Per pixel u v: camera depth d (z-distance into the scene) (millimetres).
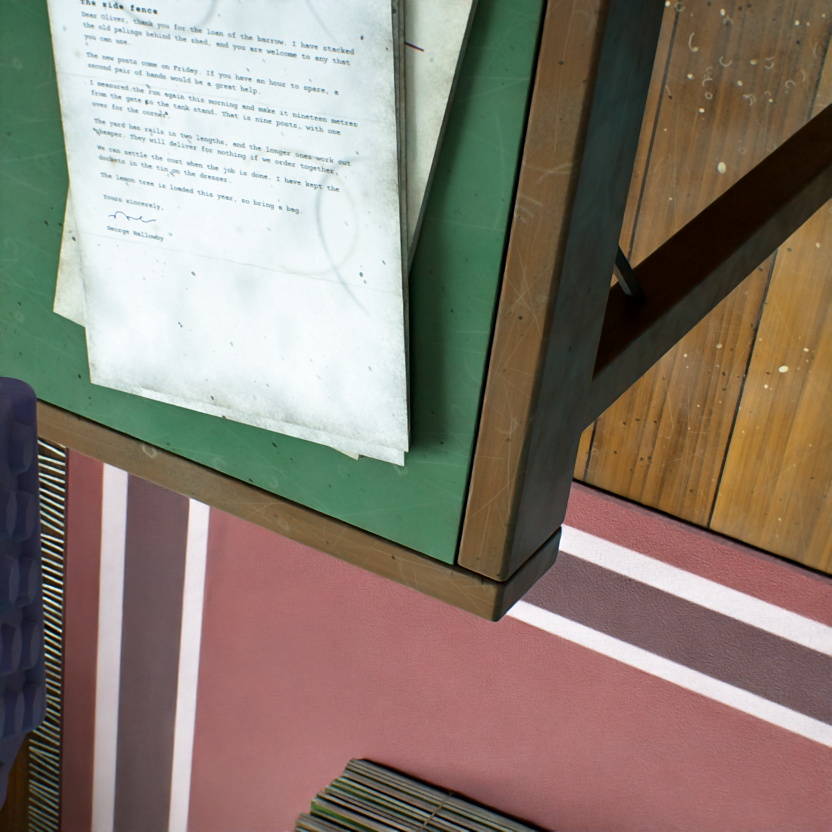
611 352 889
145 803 2113
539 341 725
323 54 708
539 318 721
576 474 1640
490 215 711
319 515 819
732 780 1701
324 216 741
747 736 1671
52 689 2103
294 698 1924
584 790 1791
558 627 1719
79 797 2165
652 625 1667
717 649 1645
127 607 1983
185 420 832
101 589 1990
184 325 801
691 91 1433
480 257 721
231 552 1875
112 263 804
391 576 815
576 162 685
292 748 1958
